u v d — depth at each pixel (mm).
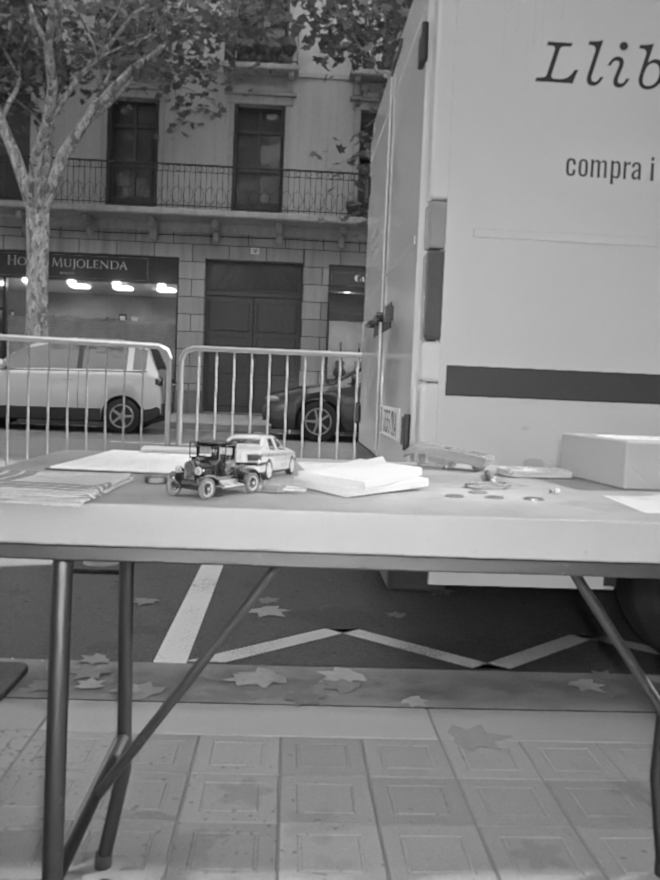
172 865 1432
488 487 1081
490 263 2313
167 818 1587
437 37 2273
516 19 2271
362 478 978
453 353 2325
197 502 857
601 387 2338
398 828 1585
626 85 2297
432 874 1437
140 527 828
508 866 1470
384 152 3432
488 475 1190
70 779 1729
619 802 1722
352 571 3818
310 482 995
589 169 2308
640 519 865
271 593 3351
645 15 2286
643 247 2329
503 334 2328
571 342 2338
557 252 2319
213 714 2100
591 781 1813
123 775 1363
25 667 2318
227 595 3290
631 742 2032
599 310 2335
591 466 1238
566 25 2278
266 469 1019
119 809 1381
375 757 1891
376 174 3751
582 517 863
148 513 827
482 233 2302
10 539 823
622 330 2342
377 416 3271
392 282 2979
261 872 1423
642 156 2312
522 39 2276
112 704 2136
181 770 1788
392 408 2809
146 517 828
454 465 1371
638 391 2344
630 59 2292
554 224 2314
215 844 1504
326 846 1513
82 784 1706
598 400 2340
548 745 1993
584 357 2342
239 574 3663
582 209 2314
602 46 2287
